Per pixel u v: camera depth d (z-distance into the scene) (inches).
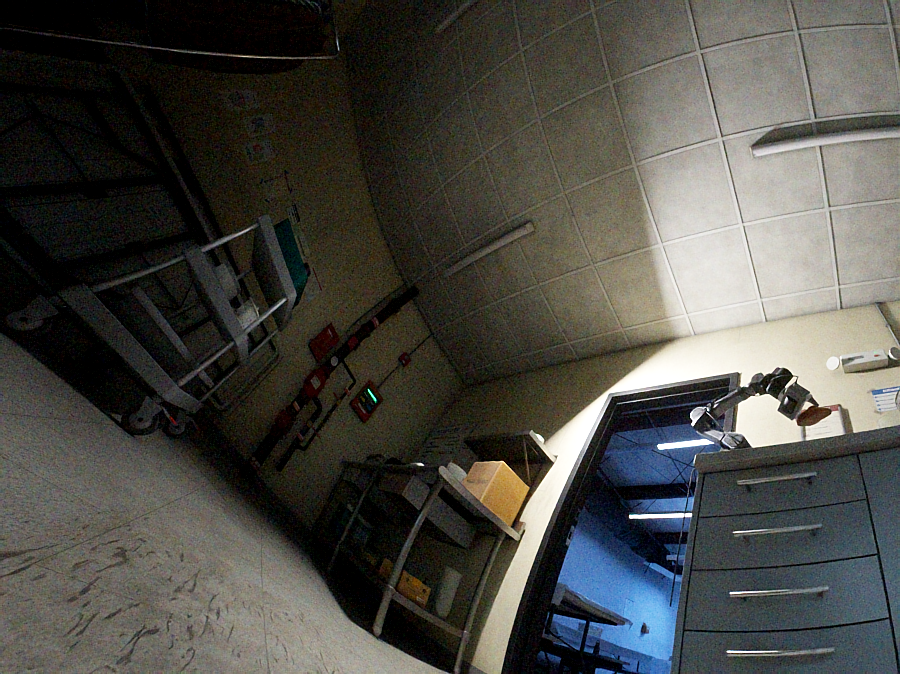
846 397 73.05
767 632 21.87
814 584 24.51
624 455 187.17
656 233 88.22
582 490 68.68
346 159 41.02
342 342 56.30
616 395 90.02
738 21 54.96
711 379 87.21
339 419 52.46
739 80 64.74
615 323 105.76
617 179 78.24
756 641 21.37
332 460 45.79
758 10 53.21
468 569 48.66
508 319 102.52
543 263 91.15
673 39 56.78
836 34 57.14
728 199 83.63
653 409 168.25
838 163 77.98
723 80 64.56
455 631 31.50
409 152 57.87
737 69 62.96
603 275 95.25
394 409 80.53
